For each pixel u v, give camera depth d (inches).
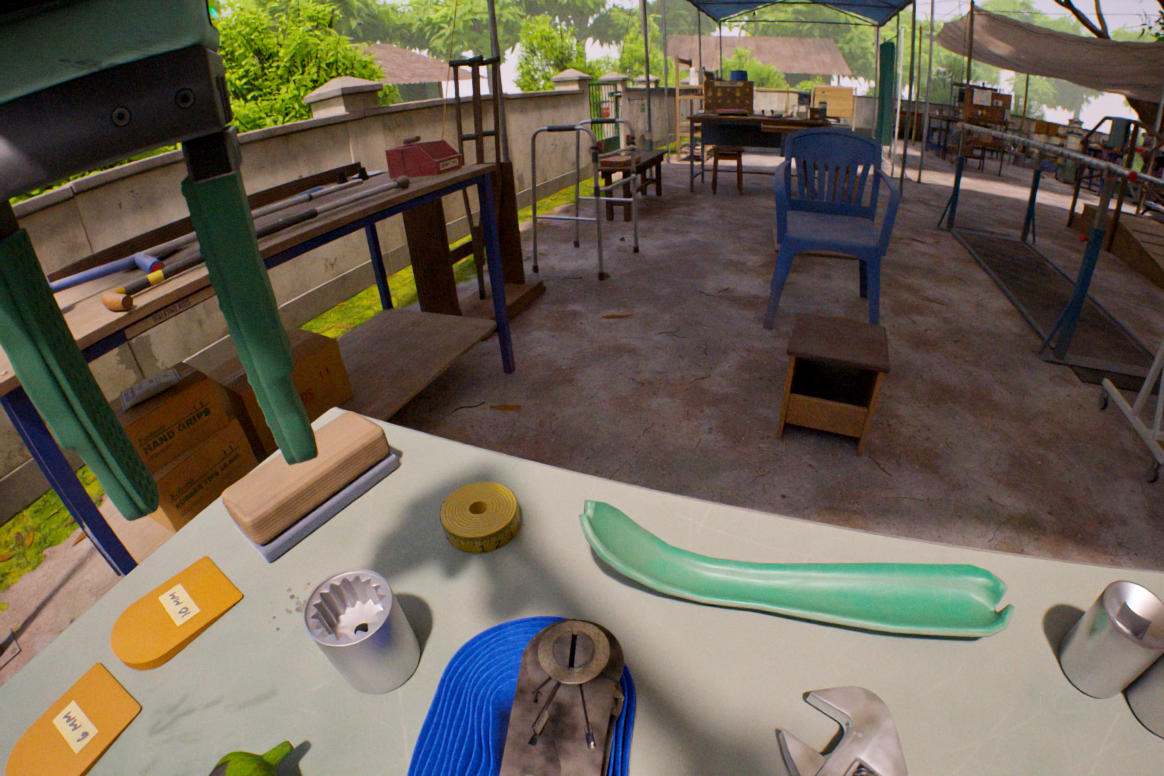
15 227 3.58
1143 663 5.40
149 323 29.27
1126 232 113.27
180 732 7.41
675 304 98.37
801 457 57.28
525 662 6.96
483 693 7.89
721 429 63.47
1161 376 43.70
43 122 2.78
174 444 39.85
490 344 88.82
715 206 170.31
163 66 3.17
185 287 30.82
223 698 8.26
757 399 68.51
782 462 56.91
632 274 114.41
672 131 364.48
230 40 140.48
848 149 84.91
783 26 780.25
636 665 9.14
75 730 6.75
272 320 5.17
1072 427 54.20
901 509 47.96
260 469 12.69
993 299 92.86
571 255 129.54
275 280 96.02
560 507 13.24
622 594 10.70
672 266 117.65
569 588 10.95
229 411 51.64
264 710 8.15
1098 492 43.50
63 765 6.02
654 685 8.71
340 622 9.04
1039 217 162.68
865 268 92.23
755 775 6.91
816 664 8.59
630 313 96.02
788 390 56.88
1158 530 36.40
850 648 8.74
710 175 227.98
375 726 8.08
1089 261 59.90
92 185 57.81
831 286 102.34
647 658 9.25
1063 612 8.03
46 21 2.41
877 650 8.57
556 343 87.36
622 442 62.91
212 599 10.38
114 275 37.95
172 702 7.97
